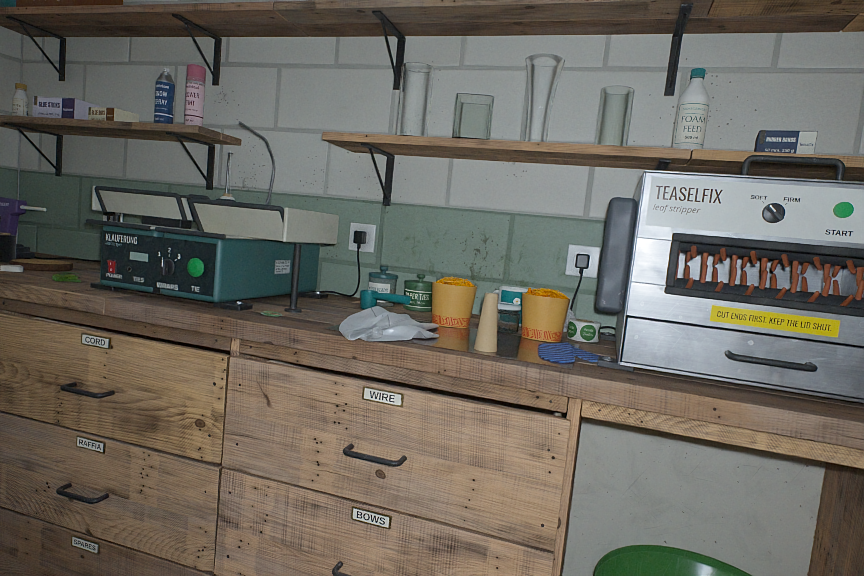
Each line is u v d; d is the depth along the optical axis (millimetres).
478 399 1463
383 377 1074
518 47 1549
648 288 992
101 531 1283
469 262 1626
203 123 1871
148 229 1256
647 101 1460
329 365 1107
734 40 1393
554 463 966
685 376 1032
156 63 1914
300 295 1605
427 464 1036
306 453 1112
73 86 2025
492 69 1576
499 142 1357
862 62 1318
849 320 905
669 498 1475
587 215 1522
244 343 1163
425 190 1653
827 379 916
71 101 1813
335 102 1723
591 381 939
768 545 1412
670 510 1476
